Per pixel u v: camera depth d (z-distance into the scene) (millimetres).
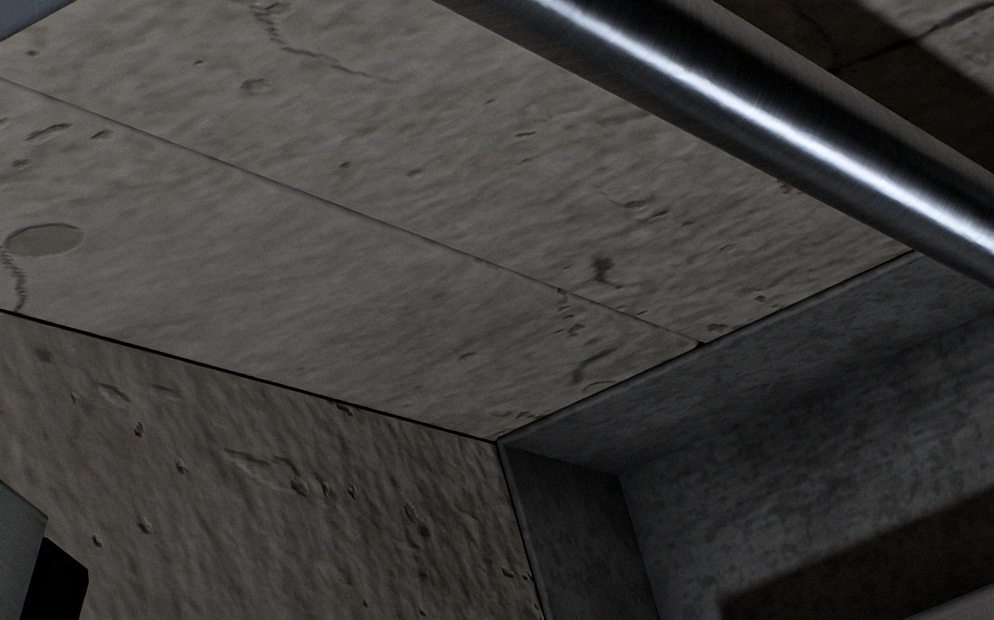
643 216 1002
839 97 756
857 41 916
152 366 978
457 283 1010
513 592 1149
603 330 1100
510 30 632
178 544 951
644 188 979
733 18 707
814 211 1047
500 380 1119
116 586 911
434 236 964
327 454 1060
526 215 970
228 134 846
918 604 1202
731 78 700
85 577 76
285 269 953
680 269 1062
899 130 792
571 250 1013
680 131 942
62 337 937
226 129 842
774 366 1187
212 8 771
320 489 1046
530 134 909
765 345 1158
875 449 1220
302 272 960
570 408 1169
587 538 1216
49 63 773
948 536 1201
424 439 1131
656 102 690
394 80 844
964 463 1202
